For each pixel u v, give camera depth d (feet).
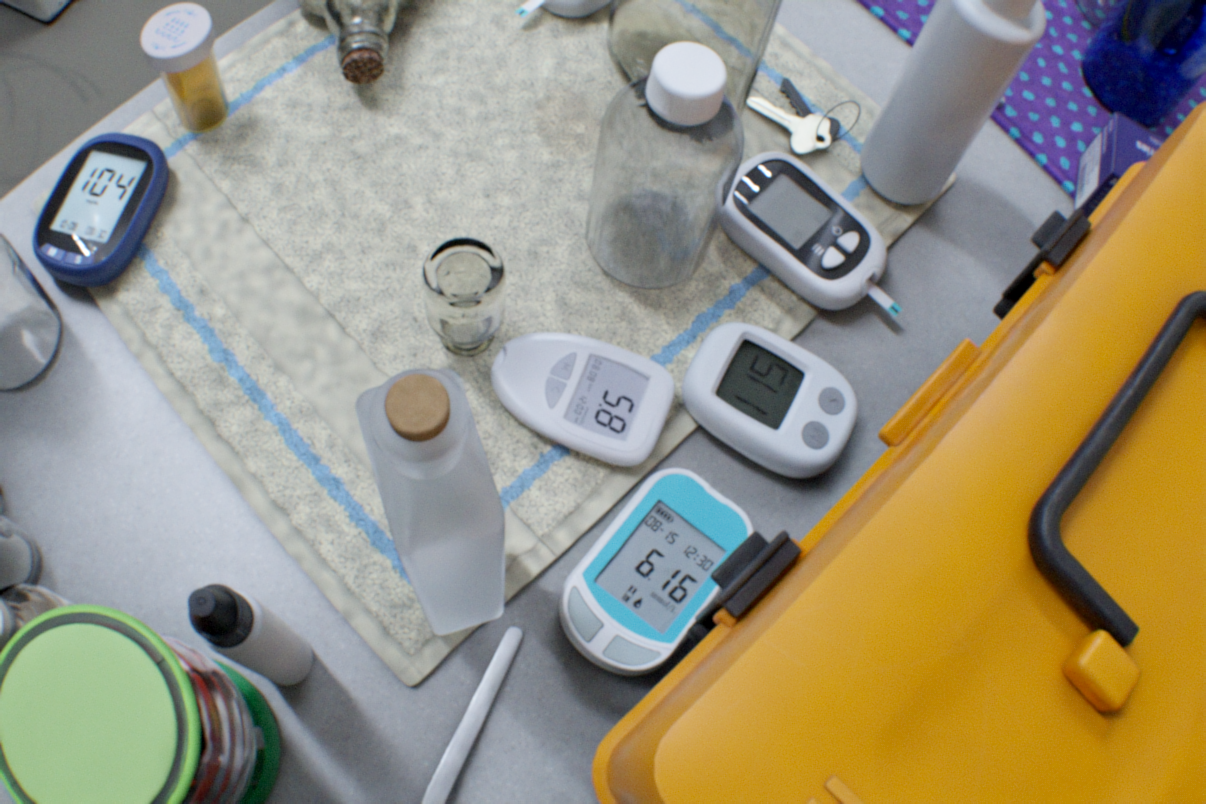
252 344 1.542
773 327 1.630
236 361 1.529
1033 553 0.910
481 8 1.826
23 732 0.915
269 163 1.664
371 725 1.364
